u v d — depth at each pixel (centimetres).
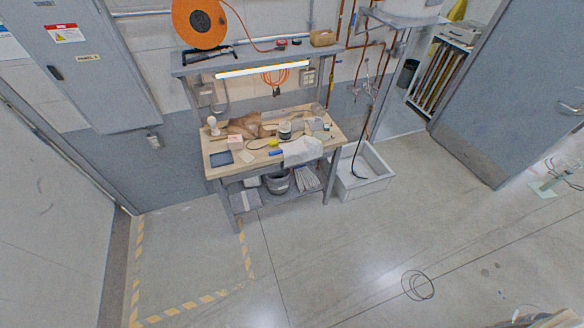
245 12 126.0
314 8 136.8
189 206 221.1
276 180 187.8
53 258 120.2
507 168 220.1
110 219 178.7
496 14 200.9
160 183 196.0
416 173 253.0
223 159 141.4
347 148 247.4
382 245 198.4
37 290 107.3
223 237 201.0
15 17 91.1
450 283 179.0
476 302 170.6
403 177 249.0
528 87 189.5
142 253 190.8
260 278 179.4
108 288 154.7
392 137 291.9
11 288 96.7
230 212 172.8
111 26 103.5
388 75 196.5
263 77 148.4
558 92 173.8
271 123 165.8
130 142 158.6
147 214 214.8
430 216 217.8
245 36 134.8
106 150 156.8
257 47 128.8
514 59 193.3
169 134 164.7
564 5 159.6
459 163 263.9
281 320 161.4
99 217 166.3
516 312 142.4
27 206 114.0
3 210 102.2
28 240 109.7
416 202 228.0
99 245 158.0
